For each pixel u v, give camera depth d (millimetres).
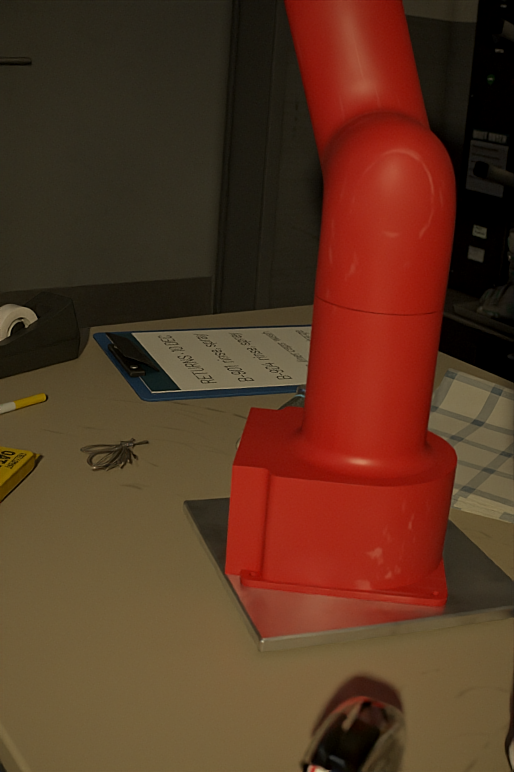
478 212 3109
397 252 555
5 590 605
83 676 528
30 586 612
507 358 2741
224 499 726
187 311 3448
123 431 869
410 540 601
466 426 916
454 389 962
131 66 3042
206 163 3296
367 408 588
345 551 597
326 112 659
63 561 646
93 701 508
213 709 509
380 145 543
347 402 591
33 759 459
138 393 955
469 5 3236
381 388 584
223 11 3137
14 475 734
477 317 2855
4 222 3002
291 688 532
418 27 3259
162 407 932
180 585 629
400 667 556
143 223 3251
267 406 954
